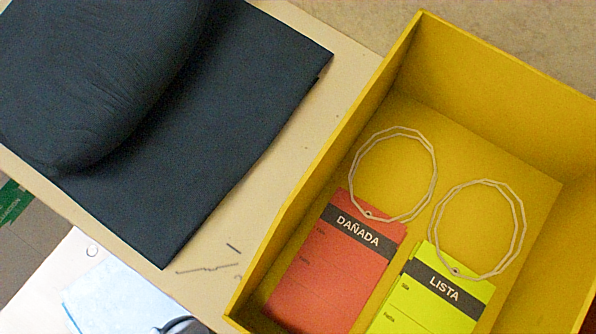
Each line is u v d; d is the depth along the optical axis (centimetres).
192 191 28.2
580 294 20.0
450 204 29.1
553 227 27.0
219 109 30.3
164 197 28.0
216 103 30.5
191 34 28.2
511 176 29.7
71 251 83.6
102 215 27.9
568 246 23.8
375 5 29.1
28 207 167.4
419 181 29.5
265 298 27.1
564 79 24.8
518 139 28.3
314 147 30.6
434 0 25.8
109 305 79.9
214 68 31.3
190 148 29.4
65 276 82.2
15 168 29.9
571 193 27.5
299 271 27.4
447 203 29.1
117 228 27.8
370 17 30.3
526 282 25.9
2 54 28.2
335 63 32.6
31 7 28.7
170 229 27.4
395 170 29.7
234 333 26.9
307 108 31.5
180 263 28.1
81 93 25.3
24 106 25.8
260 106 30.3
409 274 27.3
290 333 26.4
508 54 23.2
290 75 30.7
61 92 25.5
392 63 24.6
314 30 33.5
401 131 30.6
